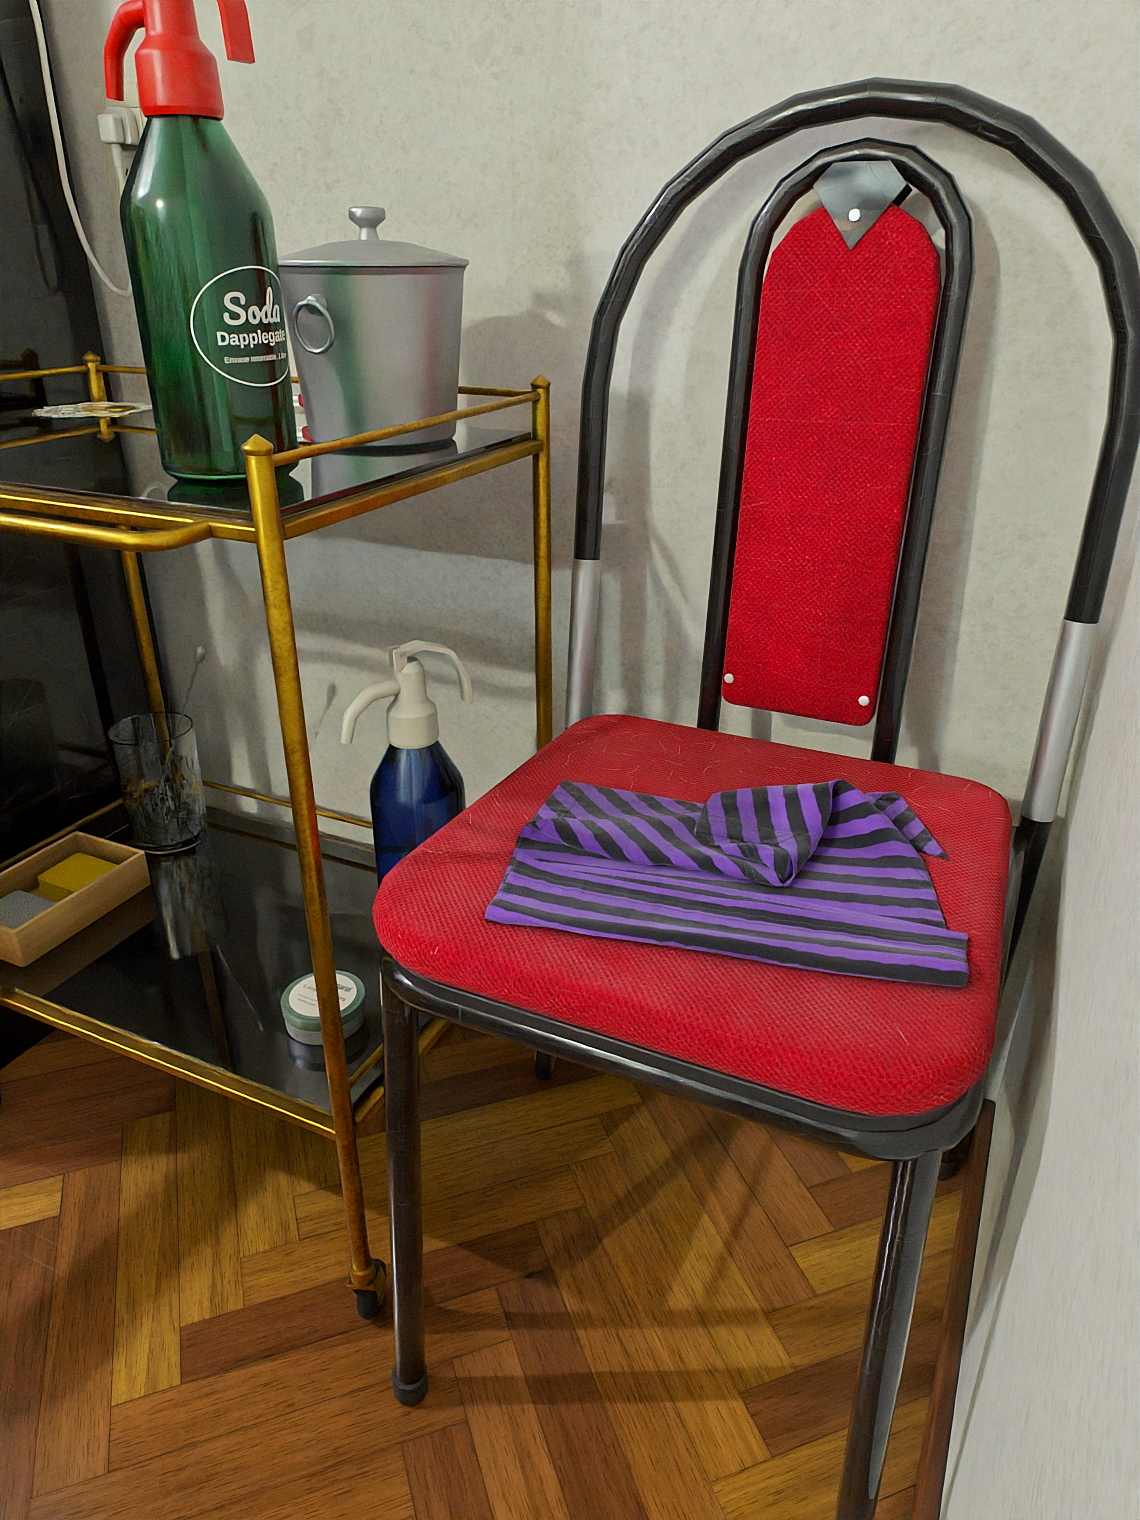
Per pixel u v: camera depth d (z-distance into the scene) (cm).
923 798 78.9
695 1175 106.8
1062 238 75.1
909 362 76.6
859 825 72.3
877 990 58.3
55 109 101.2
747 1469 81.0
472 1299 94.2
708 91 81.1
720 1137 111.4
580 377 94.8
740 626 88.1
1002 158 74.7
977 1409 60.8
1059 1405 34.1
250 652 126.5
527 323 94.9
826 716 87.2
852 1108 54.1
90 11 101.4
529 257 92.4
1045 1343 39.9
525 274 93.1
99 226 111.1
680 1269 97.0
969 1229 92.2
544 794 79.4
